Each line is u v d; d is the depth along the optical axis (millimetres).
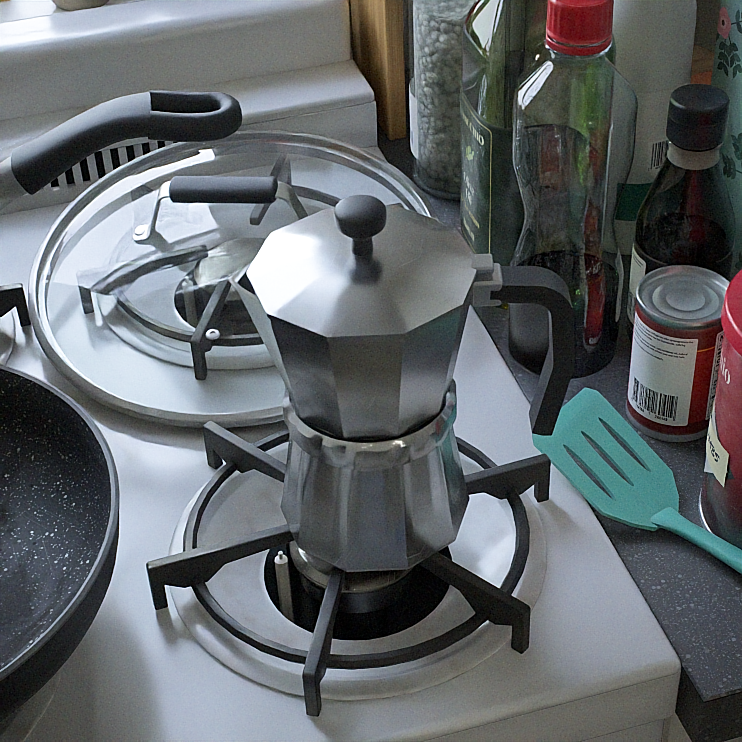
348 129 1087
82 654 729
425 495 707
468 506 807
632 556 783
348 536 708
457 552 791
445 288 642
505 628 728
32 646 626
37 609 707
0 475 777
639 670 709
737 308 716
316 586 753
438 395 675
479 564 777
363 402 657
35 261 943
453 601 763
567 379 695
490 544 785
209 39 1071
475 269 657
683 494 818
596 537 777
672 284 830
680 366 816
